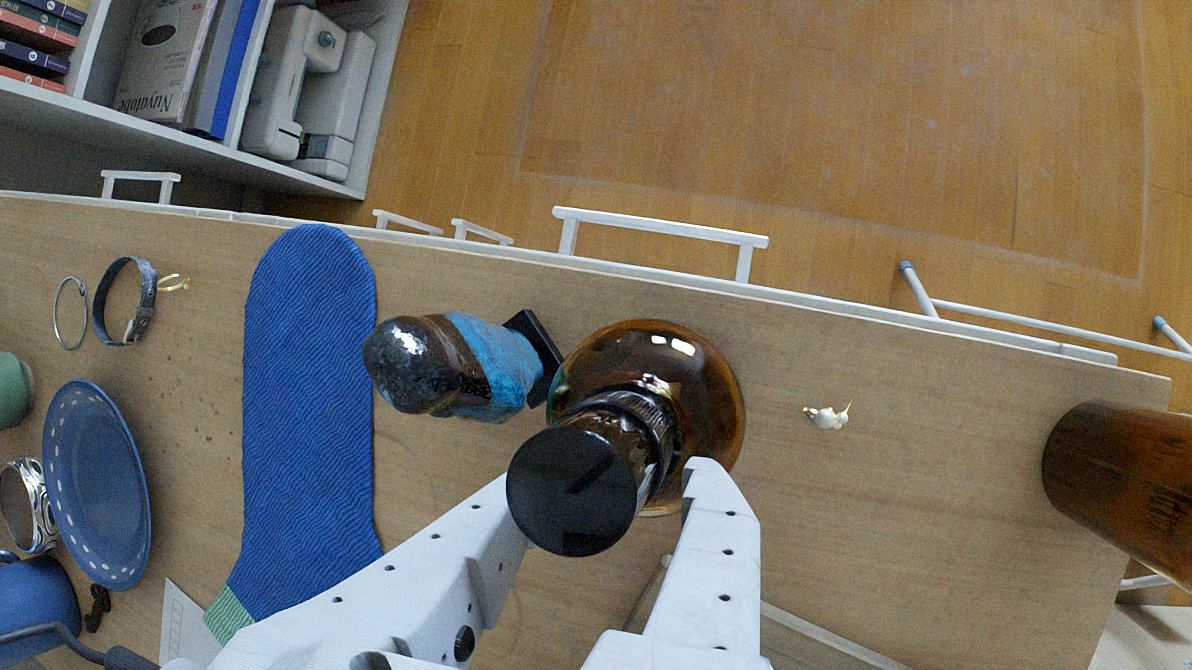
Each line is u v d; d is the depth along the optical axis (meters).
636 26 1.096
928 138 0.965
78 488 0.330
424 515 0.265
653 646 0.056
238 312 0.292
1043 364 0.200
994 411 0.205
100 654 0.066
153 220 0.312
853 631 0.218
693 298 0.235
